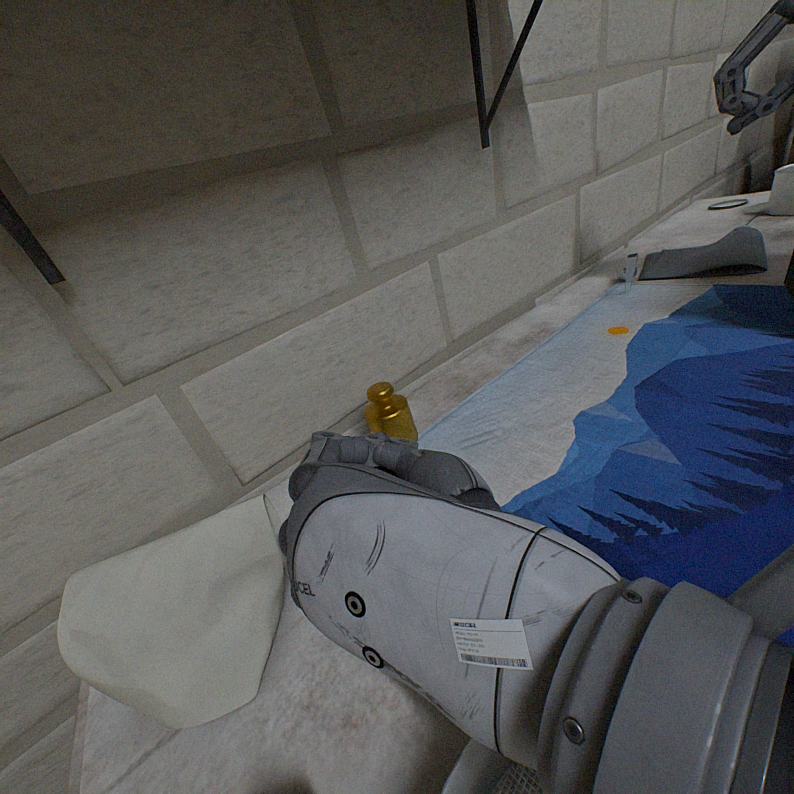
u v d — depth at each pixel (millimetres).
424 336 482
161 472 332
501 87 389
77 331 272
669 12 627
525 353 485
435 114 406
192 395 329
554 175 556
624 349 423
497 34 427
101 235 262
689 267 546
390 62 356
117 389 296
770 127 1135
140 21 246
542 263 600
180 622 215
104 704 241
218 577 224
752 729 55
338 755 185
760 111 374
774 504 228
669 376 359
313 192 346
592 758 64
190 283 304
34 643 308
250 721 209
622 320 483
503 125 467
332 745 189
